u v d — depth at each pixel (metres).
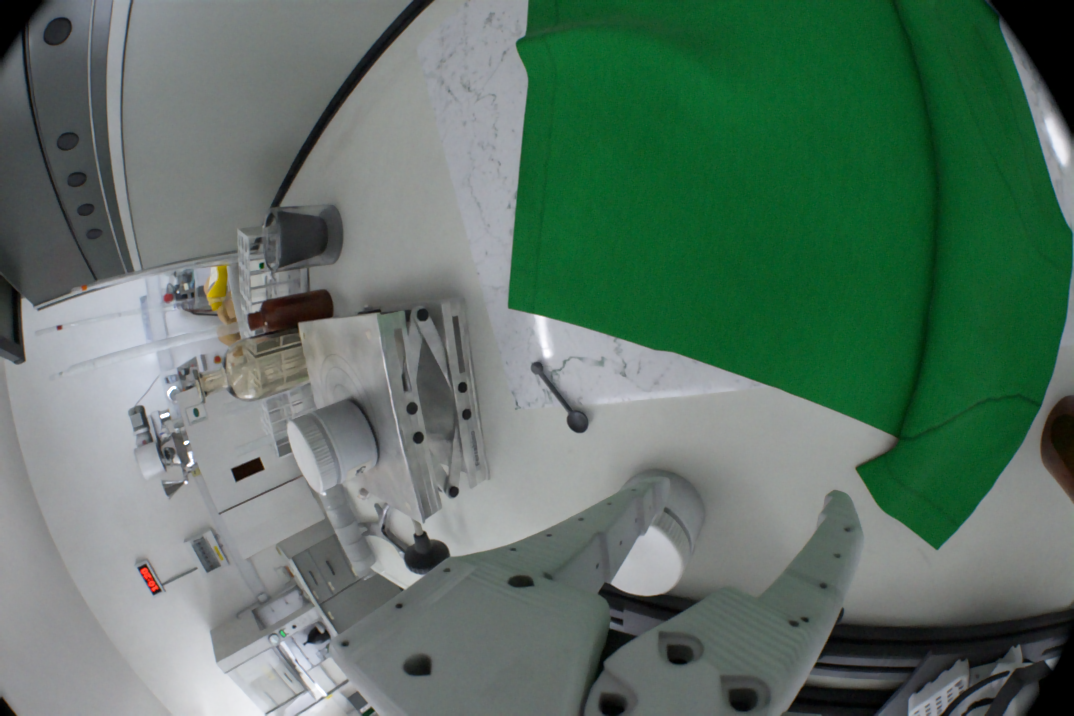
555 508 0.299
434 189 0.279
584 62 0.165
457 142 0.248
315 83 0.277
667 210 0.176
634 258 0.197
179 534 2.094
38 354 1.171
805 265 0.139
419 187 0.289
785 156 0.126
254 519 0.688
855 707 0.128
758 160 0.136
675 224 0.176
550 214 0.220
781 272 0.148
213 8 0.112
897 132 0.080
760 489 0.187
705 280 0.175
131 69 0.108
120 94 0.120
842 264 0.126
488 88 0.216
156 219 0.343
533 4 0.166
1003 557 0.064
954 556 0.096
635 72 0.151
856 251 0.119
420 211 0.297
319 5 0.172
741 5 0.099
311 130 0.362
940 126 0.056
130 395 1.920
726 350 0.179
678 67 0.133
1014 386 0.064
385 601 2.895
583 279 0.221
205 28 0.127
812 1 0.072
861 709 0.121
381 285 0.363
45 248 0.186
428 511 0.283
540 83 0.190
